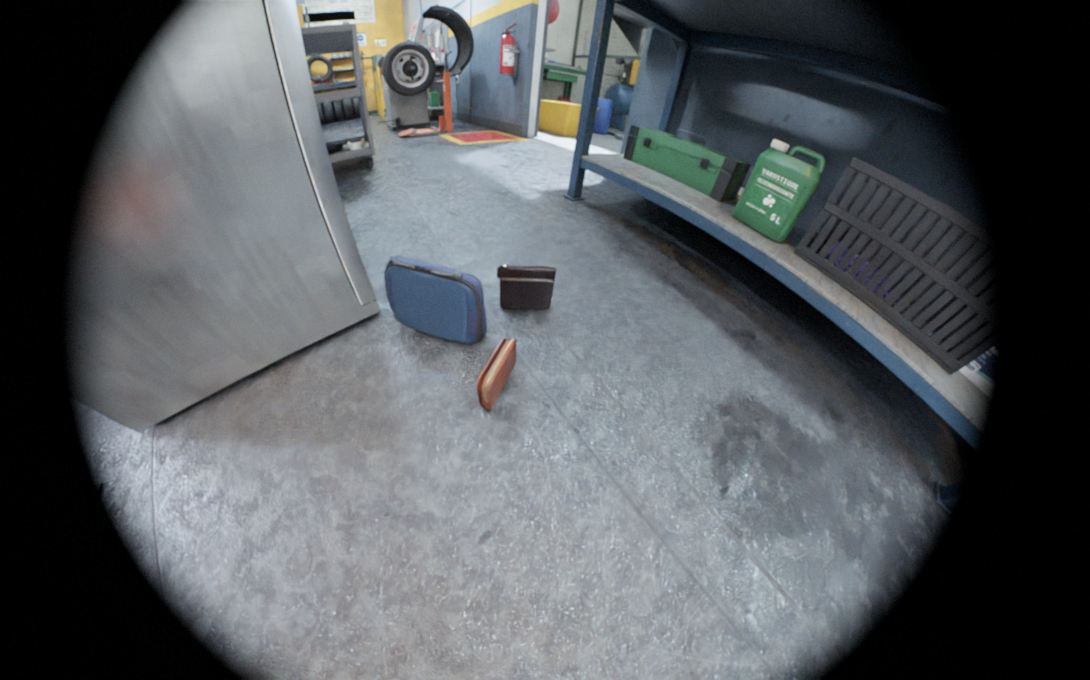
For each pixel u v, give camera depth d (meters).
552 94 3.549
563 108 2.497
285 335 0.430
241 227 0.285
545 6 1.546
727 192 0.807
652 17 0.697
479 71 2.486
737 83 0.828
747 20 0.536
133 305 0.202
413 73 2.252
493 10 1.848
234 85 0.183
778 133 0.792
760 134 0.856
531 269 0.554
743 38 0.661
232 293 0.318
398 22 3.956
